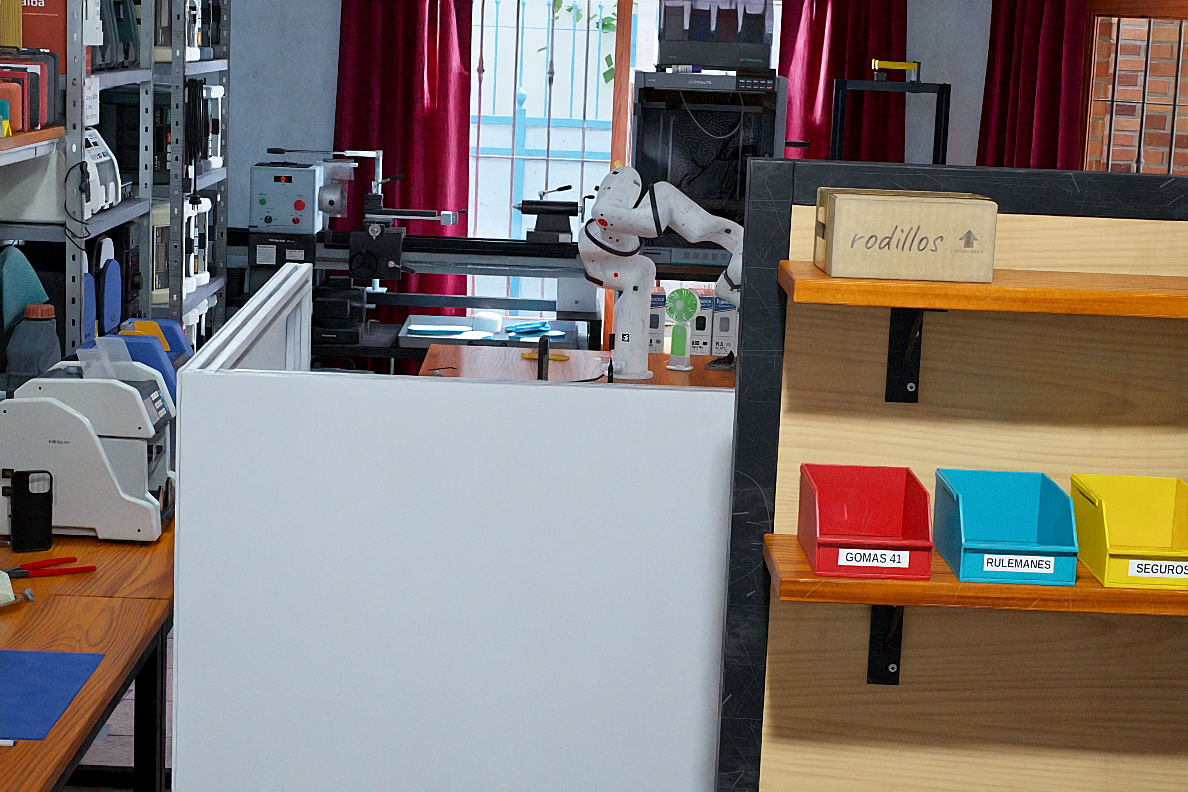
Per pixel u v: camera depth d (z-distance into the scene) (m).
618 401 2.747
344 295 7.684
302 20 7.952
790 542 2.066
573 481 2.762
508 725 2.810
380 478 2.754
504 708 2.806
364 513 2.761
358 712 2.802
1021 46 7.670
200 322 7.159
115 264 5.702
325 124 8.012
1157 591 1.942
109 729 5.717
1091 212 2.059
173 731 2.806
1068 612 2.122
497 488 2.760
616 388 2.749
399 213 7.488
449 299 7.879
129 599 3.996
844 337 2.077
